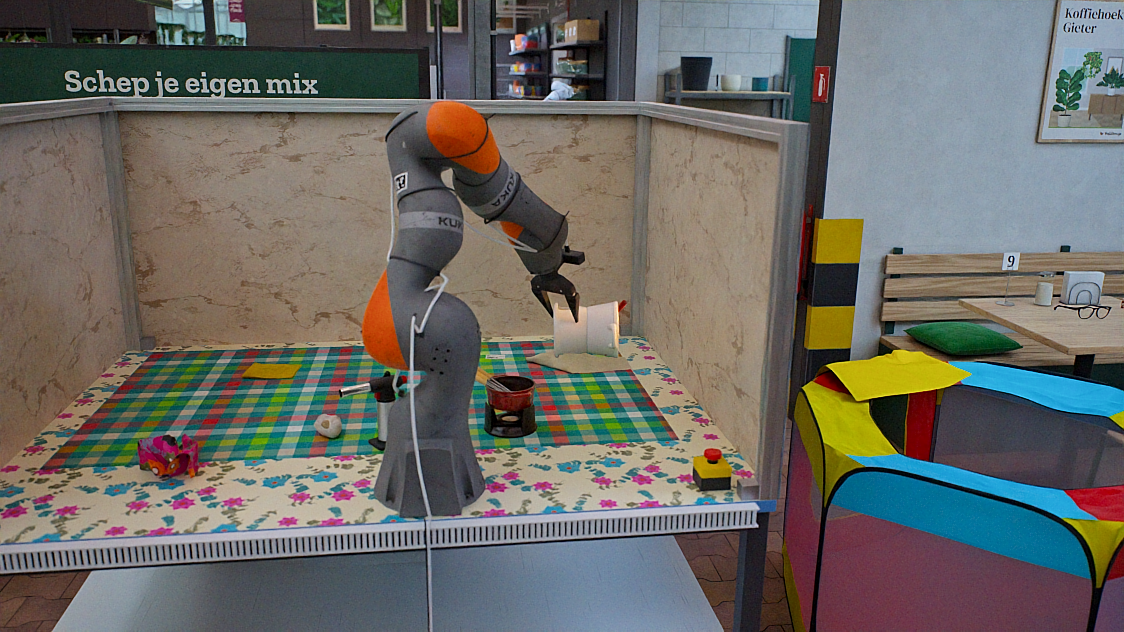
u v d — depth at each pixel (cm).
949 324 401.9
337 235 293.9
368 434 225.8
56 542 172.9
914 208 407.6
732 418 222.3
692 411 244.8
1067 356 390.4
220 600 239.4
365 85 350.9
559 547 269.0
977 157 405.3
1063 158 411.3
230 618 231.6
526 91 1322.8
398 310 180.5
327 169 288.0
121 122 275.2
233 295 293.9
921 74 391.7
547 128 295.0
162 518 182.2
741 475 206.0
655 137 290.5
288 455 212.8
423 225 183.3
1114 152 414.0
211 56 340.5
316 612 234.8
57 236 237.4
